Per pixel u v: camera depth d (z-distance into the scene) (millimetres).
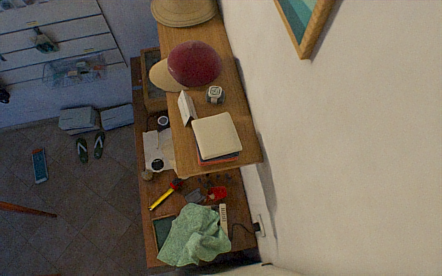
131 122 2402
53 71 1833
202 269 1449
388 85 237
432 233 212
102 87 2152
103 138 2361
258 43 624
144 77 1407
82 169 2257
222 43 974
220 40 981
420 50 194
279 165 642
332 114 352
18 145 2355
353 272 361
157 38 1792
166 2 970
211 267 1468
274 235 822
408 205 237
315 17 315
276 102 579
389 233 271
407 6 196
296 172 533
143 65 1462
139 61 1600
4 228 2046
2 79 1781
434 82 187
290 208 613
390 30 220
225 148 724
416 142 216
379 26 233
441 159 193
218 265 1518
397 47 217
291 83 474
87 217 2090
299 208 550
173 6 967
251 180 1058
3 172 2246
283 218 687
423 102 201
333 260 422
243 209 1236
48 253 1972
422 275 229
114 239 2022
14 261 1943
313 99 400
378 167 274
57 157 2304
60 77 1817
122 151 2324
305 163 478
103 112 2374
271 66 565
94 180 2217
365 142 290
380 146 265
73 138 2380
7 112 2166
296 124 488
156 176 1304
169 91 888
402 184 241
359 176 313
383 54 235
